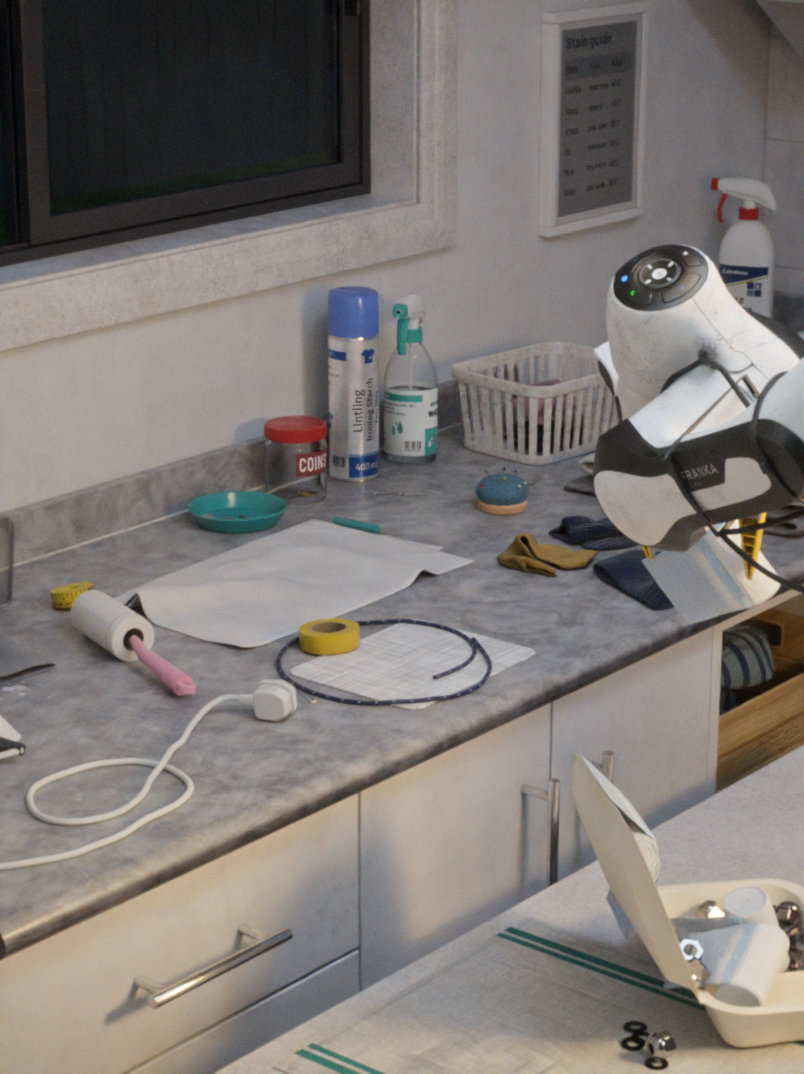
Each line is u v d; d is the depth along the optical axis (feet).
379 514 9.747
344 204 10.482
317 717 7.695
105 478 9.503
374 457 10.191
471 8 10.652
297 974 7.407
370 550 9.285
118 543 9.386
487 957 7.238
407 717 7.696
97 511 9.403
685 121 12.101
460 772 7.853
